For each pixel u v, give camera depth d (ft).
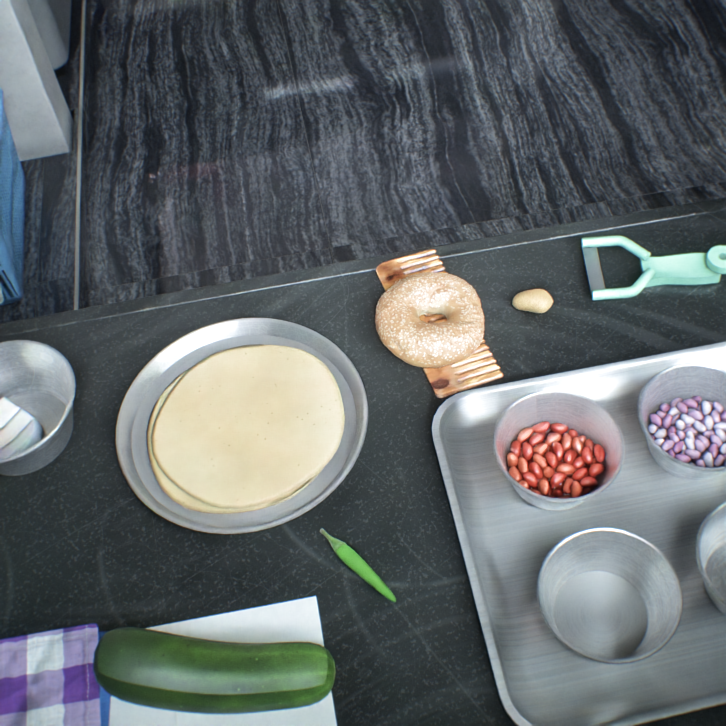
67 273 6.102
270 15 8.016
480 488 2.161
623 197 6.458
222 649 1.841
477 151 6.818
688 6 7.792
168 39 7.895
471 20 7.807
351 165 6.802
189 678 1.792
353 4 8.044
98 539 2.147
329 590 2.044
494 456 2.209
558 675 1.893
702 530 1.914
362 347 2.436
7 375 2.355
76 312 2.564
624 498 2.123
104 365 2.449
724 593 1.960
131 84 7.546
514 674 1.886
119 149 7.066
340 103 7.235
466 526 2.064
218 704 1.801
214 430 2.274
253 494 2.162
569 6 7.864
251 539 2.127
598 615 1.950
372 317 2.494
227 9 8.113
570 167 6.666
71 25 7.839
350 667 1.939
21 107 6.481
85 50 7.651
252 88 7.413
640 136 6.827
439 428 2.209
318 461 2.201
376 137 6.971
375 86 7.338
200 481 2.193
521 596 1.999
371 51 7.618
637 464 2.174
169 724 1.885
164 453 2.246
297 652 1.828
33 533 2.165
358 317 2.496
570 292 2.507
